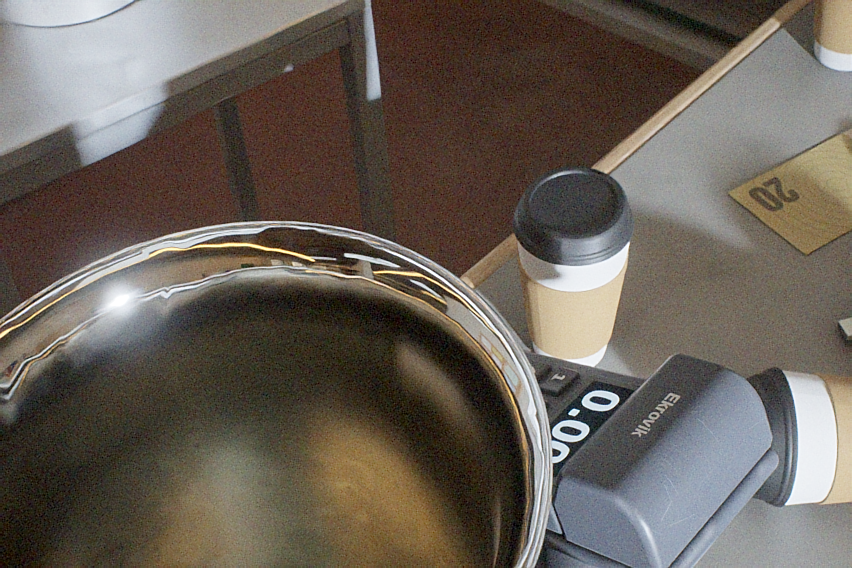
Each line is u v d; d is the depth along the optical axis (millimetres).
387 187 1066
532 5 2709
